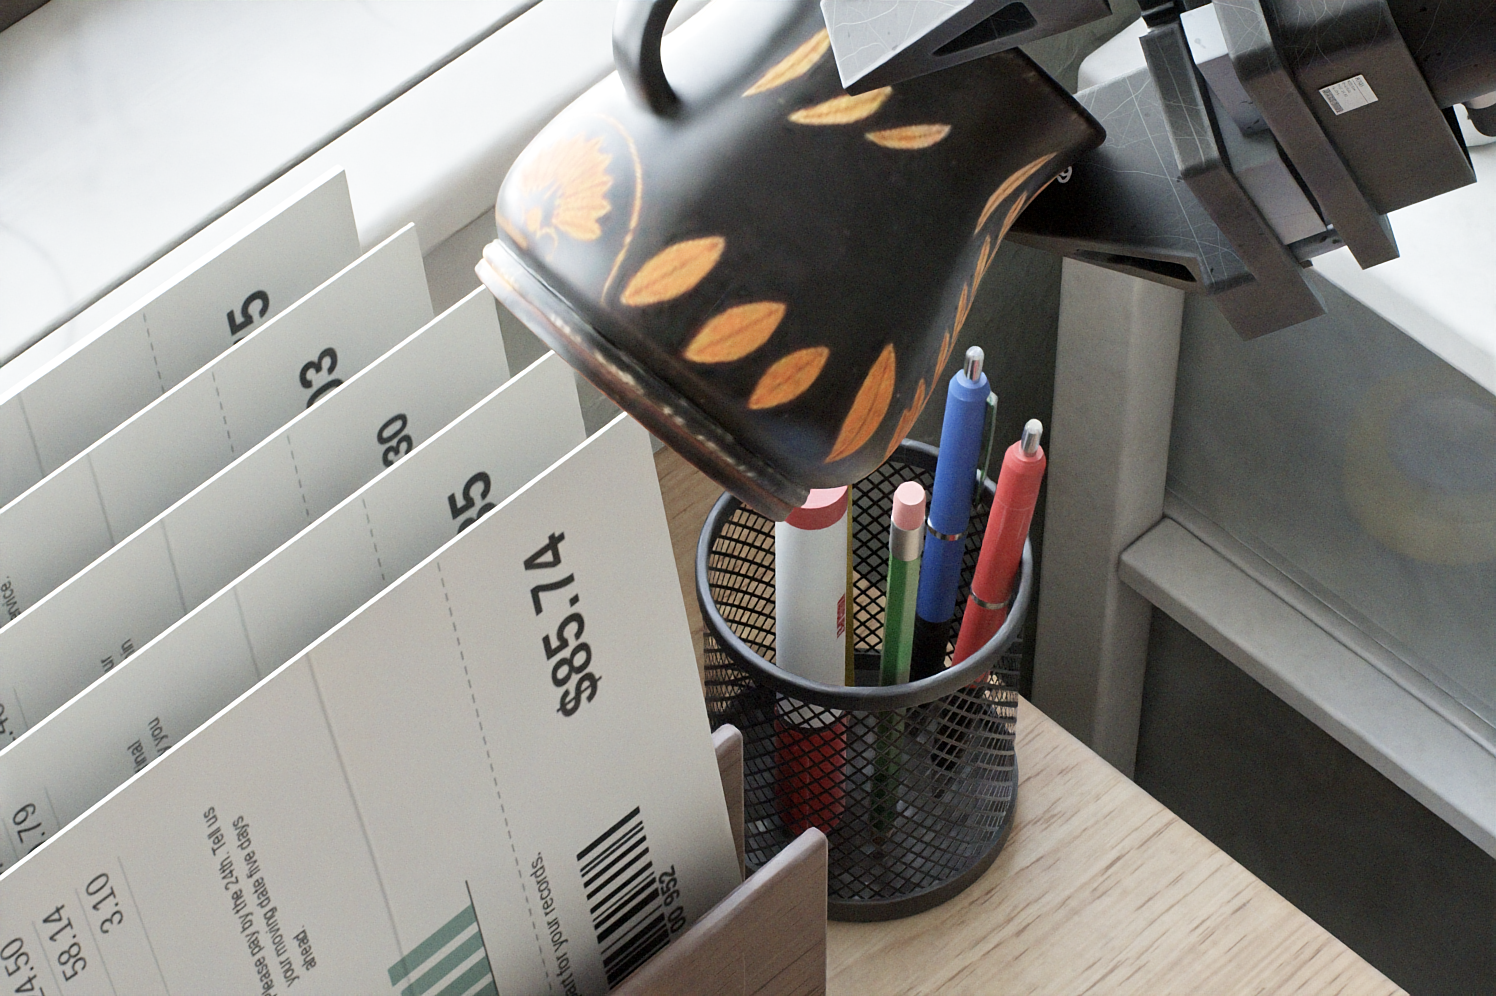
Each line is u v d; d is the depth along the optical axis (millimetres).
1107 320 1153
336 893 875
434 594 855
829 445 695
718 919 940
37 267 966
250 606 851
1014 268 1293
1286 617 1204
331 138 994
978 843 1055
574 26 1014
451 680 871
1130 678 1283
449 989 917
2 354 949
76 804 840
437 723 874
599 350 686
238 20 1018
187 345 909
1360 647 1197
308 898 869
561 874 928
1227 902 1061
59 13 1020
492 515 857
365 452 893
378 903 886
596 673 905
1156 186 730
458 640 867
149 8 1021
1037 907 1061
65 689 859
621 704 916
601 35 1012
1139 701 1299
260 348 890
